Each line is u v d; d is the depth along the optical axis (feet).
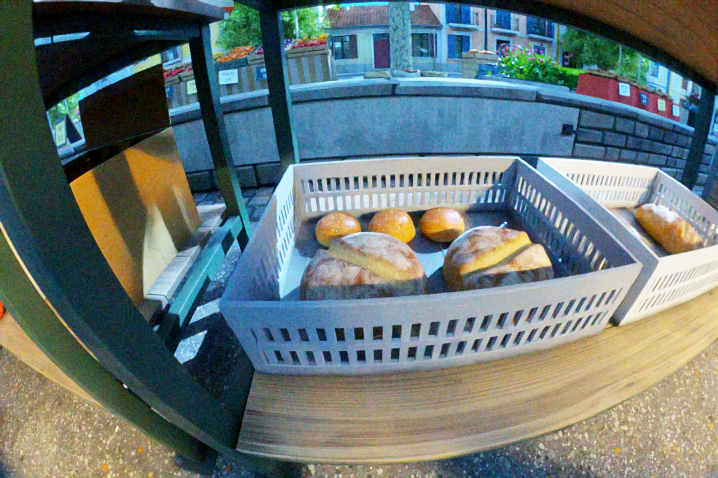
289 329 0.875
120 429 1.312
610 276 0.782
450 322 1.222
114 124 1.712
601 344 0.965
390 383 1.013
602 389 0.781
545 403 0.818
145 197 1.509
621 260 0.883
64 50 0.834
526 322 0.912
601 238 1.020
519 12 1.453
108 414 1.388
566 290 0.803
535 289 0.789
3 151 0.185
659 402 1.069
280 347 0.934
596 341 0.987
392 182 4.659
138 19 0.936
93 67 1.562
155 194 1.607
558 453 1.124
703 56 0.772
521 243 1.261
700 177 4.196
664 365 0.729
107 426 1.297
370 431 0.847
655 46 1.292
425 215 1.790
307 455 0.772
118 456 1.119
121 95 1.604
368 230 1.818
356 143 4.470
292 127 2.031
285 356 0.971
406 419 0.876
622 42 1.390
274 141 4.447
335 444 0.809
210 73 1.766
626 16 0.979
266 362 1.000
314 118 4.245
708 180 1.863
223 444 0.739
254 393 0.984
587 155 4.366
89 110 1.642
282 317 0.833
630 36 1.335
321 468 1.302
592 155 4.354
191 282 1.664
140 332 0.505
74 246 0.350
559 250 1.376
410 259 1.269
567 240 1.300
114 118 1.689
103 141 1.778
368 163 1.835
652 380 0.703
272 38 1.623
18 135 0.211
